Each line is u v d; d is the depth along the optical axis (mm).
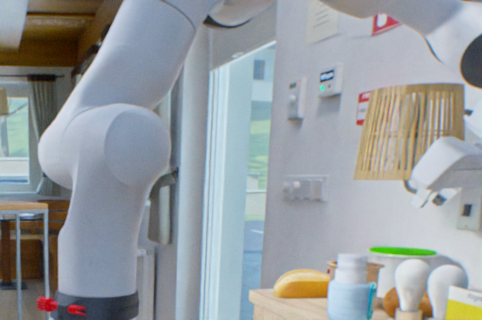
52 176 865
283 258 2236
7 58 6852
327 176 1916
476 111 944
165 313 3799
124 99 822
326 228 1943
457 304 947
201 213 3481
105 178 728
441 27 947
